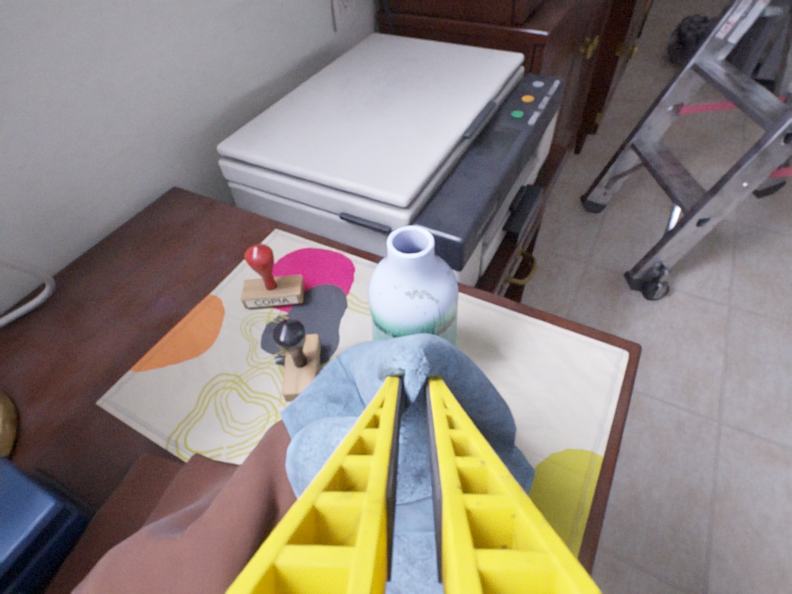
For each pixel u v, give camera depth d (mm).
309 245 512
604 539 973
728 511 995
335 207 551
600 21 1320
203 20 590
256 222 546
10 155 452
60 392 404
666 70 2390
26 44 434
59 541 297
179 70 583
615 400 368
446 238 496
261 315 448
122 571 230
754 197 1680
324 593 62
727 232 1567
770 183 1627
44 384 411
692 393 1183
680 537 967
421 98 641
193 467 338
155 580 224
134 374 411
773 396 1164
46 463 361
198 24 585
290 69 761
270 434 275
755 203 1657
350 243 588
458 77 678
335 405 283
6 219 467
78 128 500
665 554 948
